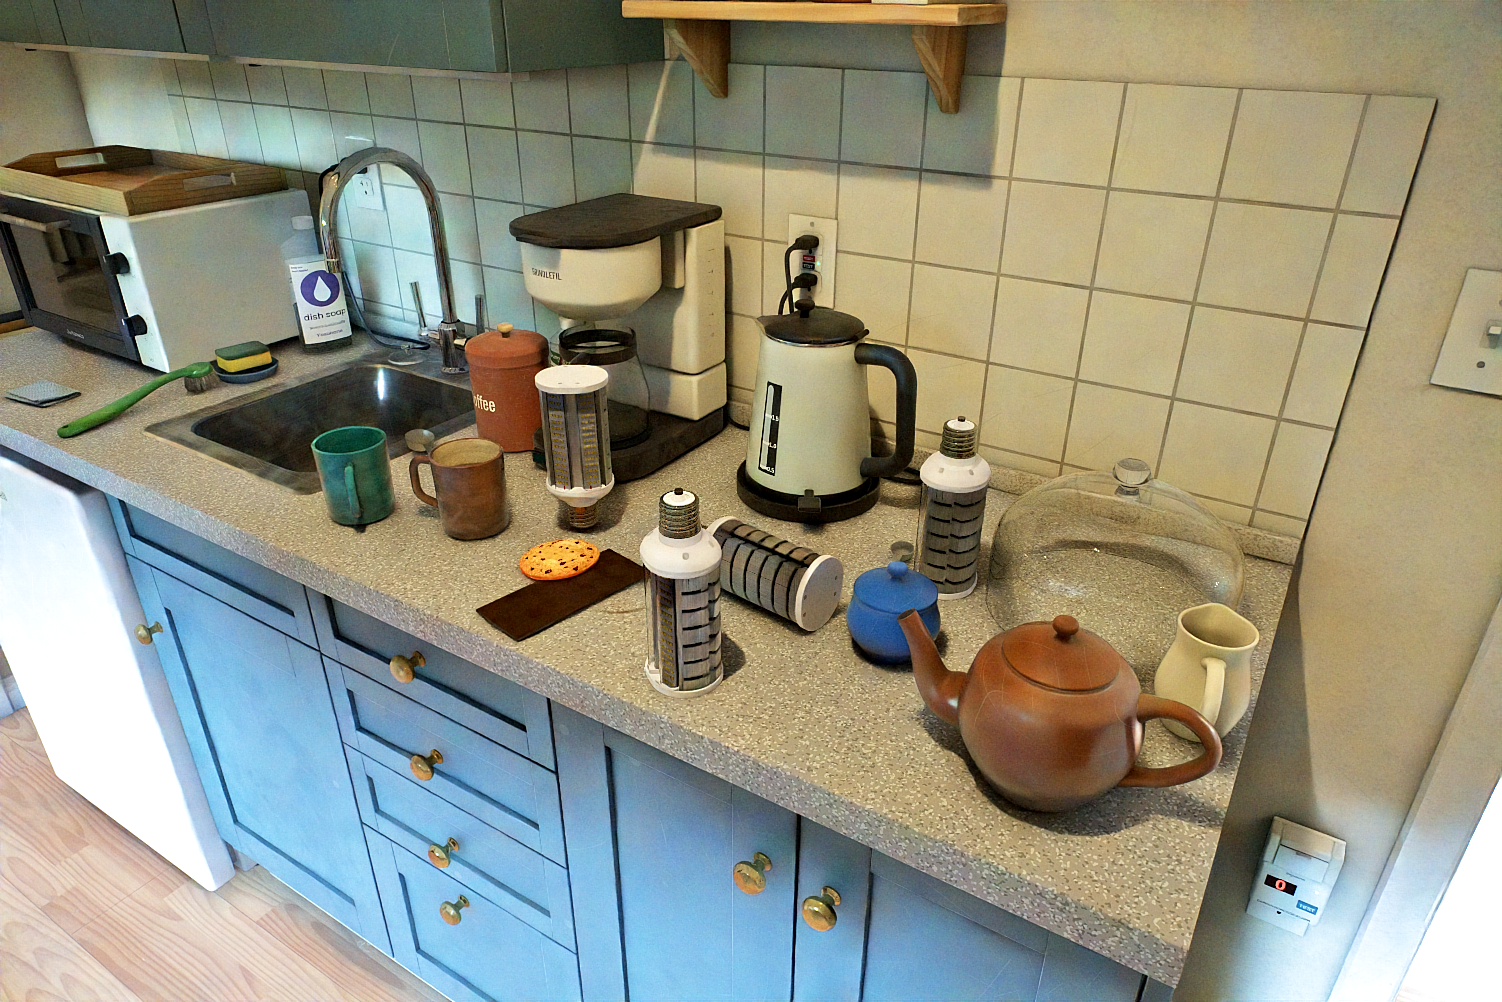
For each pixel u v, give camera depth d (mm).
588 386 1037
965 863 727
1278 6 912
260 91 1733
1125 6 978
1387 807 1153
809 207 1244
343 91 1619
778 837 895
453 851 1277
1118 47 996
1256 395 1047
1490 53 846
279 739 1439
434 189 1478
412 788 1253
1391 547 1041
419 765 1152
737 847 934
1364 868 1198
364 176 1667
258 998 1619
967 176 1121
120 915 1762
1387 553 1045
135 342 1574
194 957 1687
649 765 959
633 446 1265
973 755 754
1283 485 1067
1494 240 894
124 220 1446
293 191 1656
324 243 1355
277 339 1694
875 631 892
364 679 1208
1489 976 1670
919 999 890
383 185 1656
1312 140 932
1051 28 1022
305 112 1691
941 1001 875
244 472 1272
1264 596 1030
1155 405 1108
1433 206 908
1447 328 937
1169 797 772
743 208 1297
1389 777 1138
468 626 972
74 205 1539
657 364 1328
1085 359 1130
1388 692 1101
